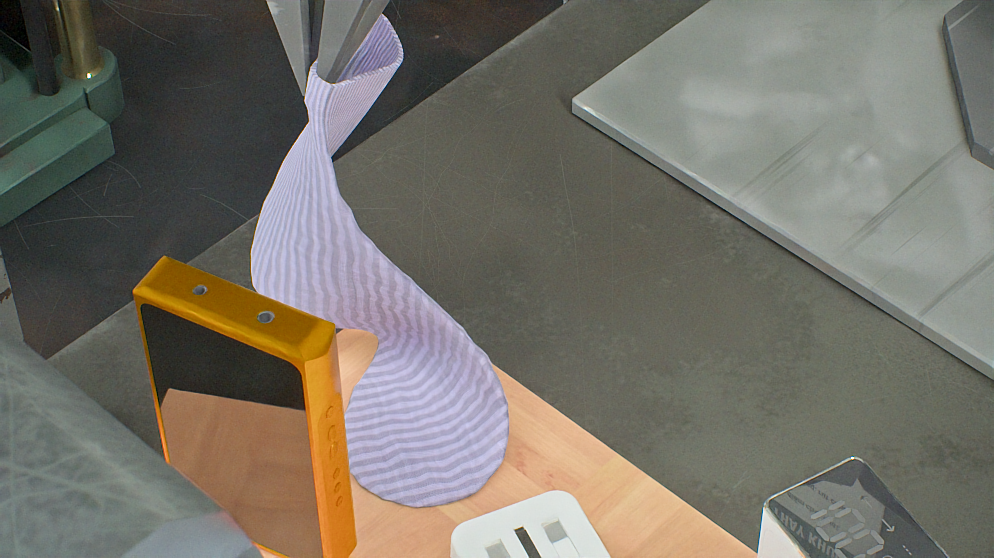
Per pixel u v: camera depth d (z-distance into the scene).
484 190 0.934
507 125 0.962
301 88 0.742
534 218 0.922
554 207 0.926
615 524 0.809
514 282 0.896
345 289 0.802
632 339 0.874
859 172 0.925
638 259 0.905
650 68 0.973
